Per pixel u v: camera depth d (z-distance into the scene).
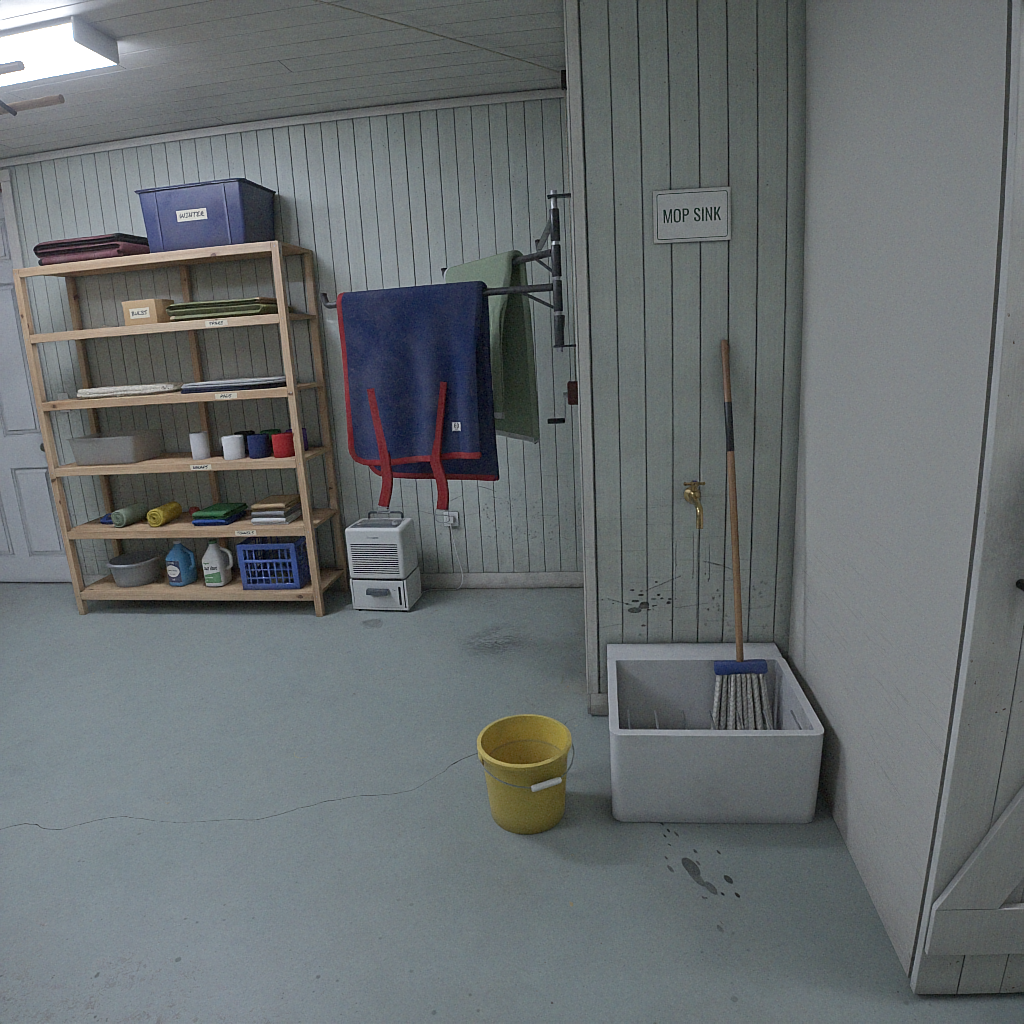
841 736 1.881
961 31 1.123
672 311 2.210
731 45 1.998
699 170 2.103
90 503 4.135
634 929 1.616
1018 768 1.222
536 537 3.861
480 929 1.642
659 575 2.421
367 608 3.702
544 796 1.935
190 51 2.591
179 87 2.943
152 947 1.608
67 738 2.561
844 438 1.824
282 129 3.488
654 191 2.118
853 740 1.787
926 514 1.360
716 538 2.366
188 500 4.052
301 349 3.756
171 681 3.003
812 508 2.124
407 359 2.589
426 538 3.937
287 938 1.632
